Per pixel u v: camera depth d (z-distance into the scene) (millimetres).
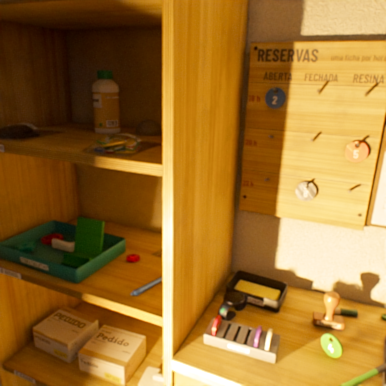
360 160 704
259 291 828
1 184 822
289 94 736
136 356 885
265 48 730
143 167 564
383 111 676
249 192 831
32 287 956
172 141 519
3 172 822
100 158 594
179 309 640
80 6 576
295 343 685
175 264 593
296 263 859
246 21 740
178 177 553
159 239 942
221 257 833
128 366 849
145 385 801
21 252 782
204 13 549
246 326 698
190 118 560
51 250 862
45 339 928
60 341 900
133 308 662
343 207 755
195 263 680
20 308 929
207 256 739
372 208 741
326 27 696
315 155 748
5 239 854
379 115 681
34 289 963
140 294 704
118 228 1002
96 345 887
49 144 679
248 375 609
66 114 973
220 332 680
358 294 819
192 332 707
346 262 809
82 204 1072
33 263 773
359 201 739
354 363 641
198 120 590
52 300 1033
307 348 673
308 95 721
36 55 856
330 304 710
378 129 688
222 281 873
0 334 883
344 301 820
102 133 810
